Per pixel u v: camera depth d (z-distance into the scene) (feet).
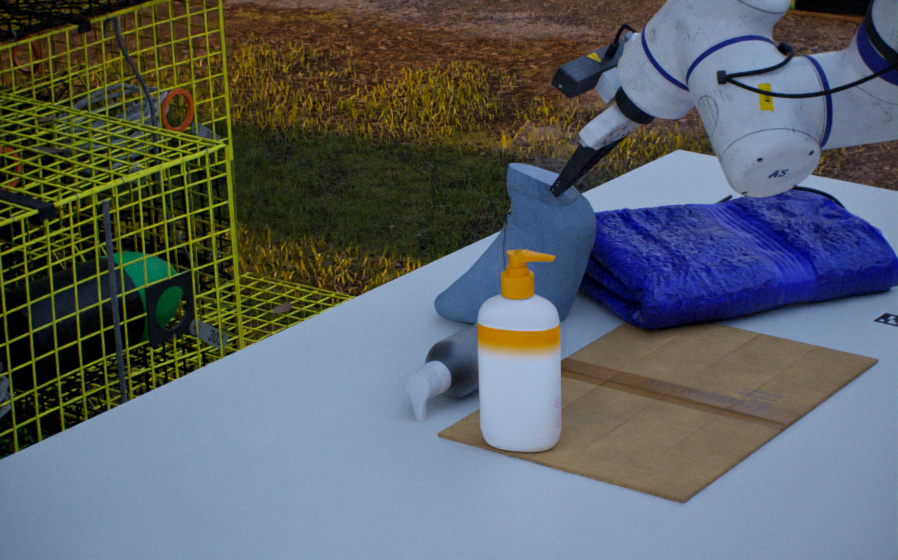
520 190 8.649
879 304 8.934
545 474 7.602
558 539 7.160
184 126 12.581
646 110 8.103
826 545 7.064
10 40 11.559
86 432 8.041
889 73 7.573
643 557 7.030
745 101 7.618
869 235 9.062
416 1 26.042
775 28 24.394
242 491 7.556
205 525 7.331
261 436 7.961
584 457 7.683
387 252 18.242
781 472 7.557
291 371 8.496
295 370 8.504
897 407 8.015
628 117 8.230
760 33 7.784
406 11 25.620
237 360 8.613
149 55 24.193
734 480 7.513
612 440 7.803
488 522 7.286
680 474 7.537
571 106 21.813
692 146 20.558
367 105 21.989
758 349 8.513
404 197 19.514
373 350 8.662
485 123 21.288
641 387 8.217
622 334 8.694
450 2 25.946
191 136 9.888
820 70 7.719
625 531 7.197
